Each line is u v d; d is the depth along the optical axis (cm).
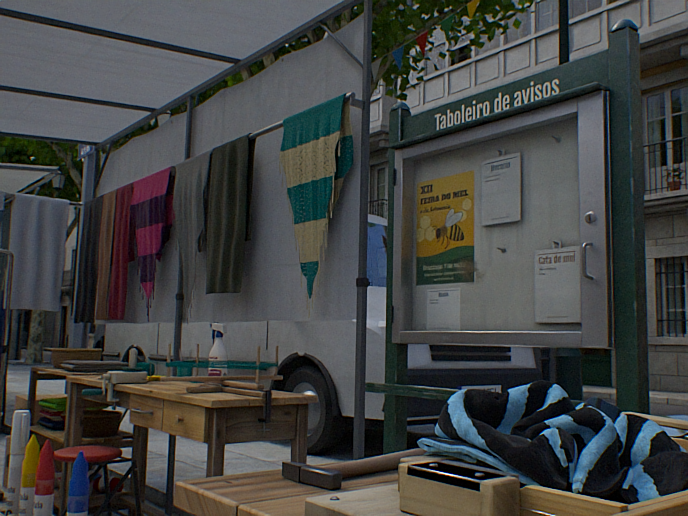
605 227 175.9
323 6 294.7
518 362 572.4
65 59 340.4
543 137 201.7
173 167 384.8
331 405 518.0
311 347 534.2
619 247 175.0
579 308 185.6
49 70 354.7
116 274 431.3
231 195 328.2
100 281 454.6
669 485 60.6
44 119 441.5
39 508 56.4
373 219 697.2
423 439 69.2
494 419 73.8
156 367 750.8
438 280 228.9
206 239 365.1
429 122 234.8
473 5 797.9
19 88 379.9
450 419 71.2
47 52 328.8
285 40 316.3
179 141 404.6
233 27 312.5
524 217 204.3
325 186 270.1
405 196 237.7
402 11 928.0
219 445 229.4
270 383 575.0
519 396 73.3
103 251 456.7
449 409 72.2
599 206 177.7
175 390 262.6
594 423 66.6
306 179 280.0
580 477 61.6
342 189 278.1
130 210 421.7
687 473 58.3
